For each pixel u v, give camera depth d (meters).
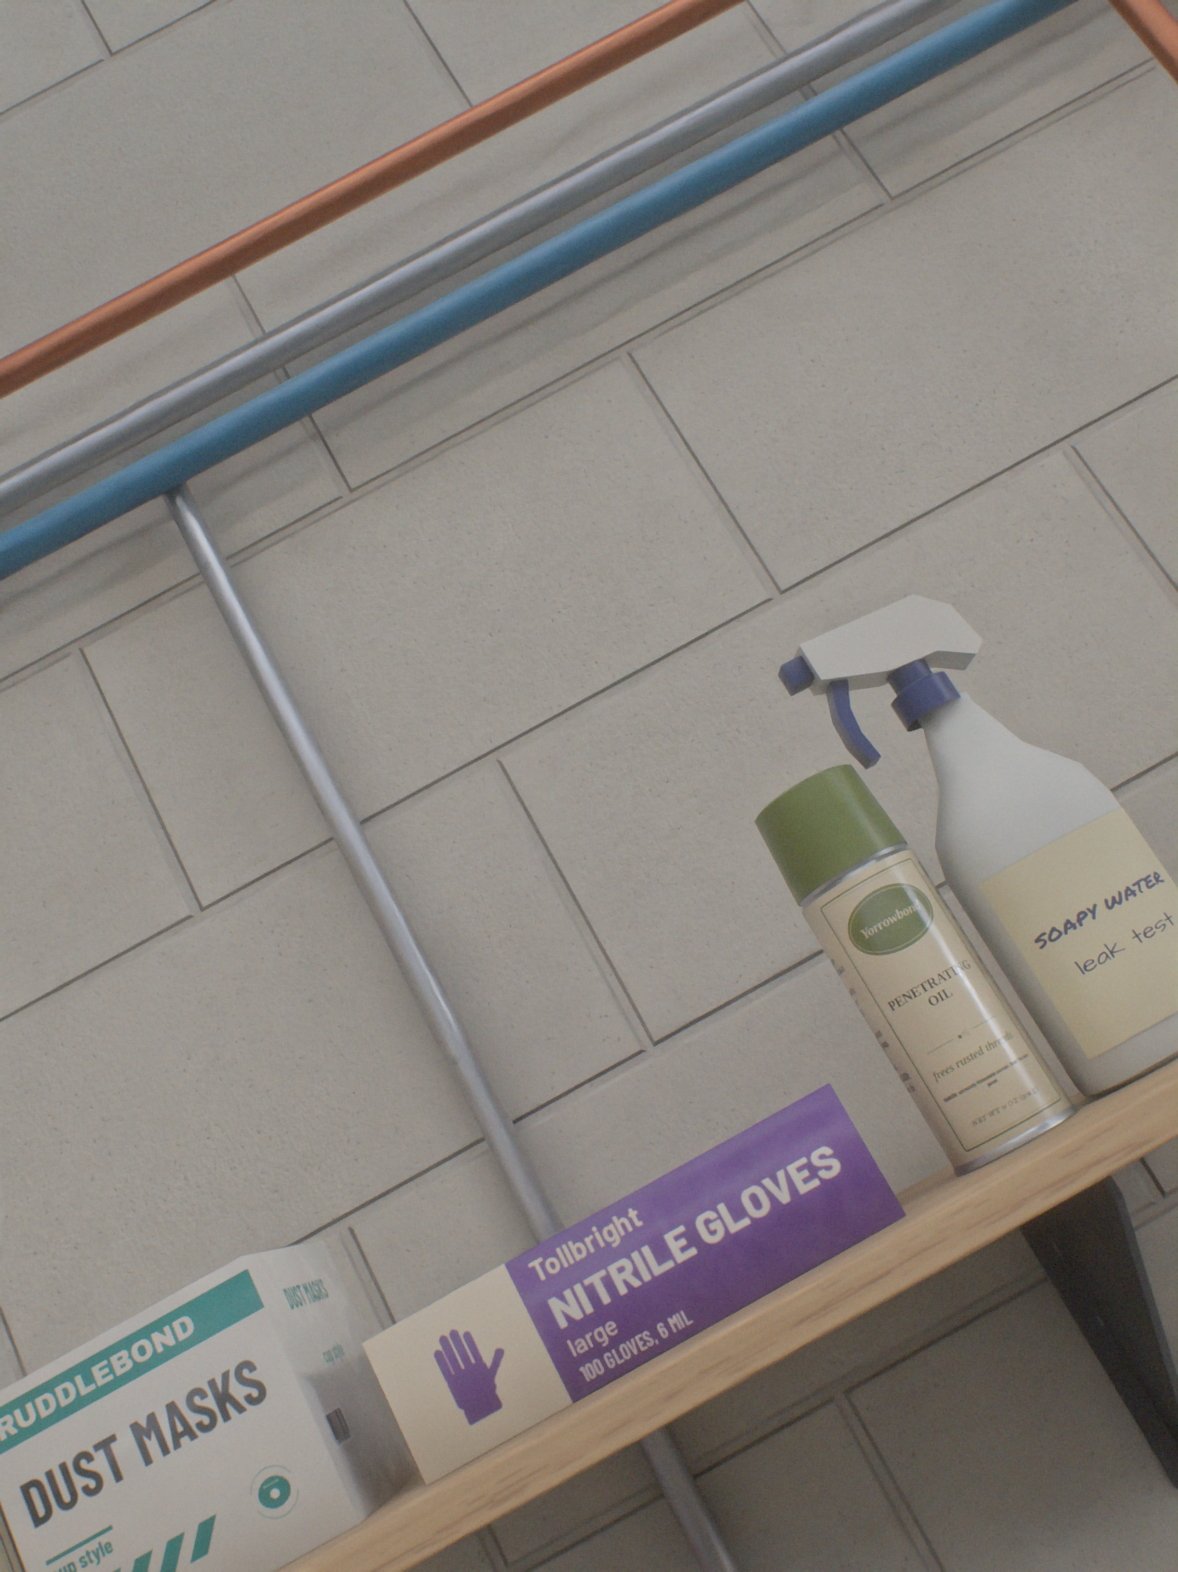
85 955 0.941
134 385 1.046
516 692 0.954
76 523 0.973
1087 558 0.934
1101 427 0.956
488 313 0.987
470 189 1.056
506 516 0.987
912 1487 0.809
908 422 0.972
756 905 0.901
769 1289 0.675
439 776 0.945
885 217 1.013
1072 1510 0.798
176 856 0.951
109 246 1.078
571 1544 0.821
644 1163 0.869
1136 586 0.926
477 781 0.942
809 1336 0.613
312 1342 0.724
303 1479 0.670
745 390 0.991
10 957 0.946
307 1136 0.896
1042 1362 0.818
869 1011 0.749
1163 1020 0.714
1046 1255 0.829
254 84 1.101
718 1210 0.686
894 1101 0.862
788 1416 0.825
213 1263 0.883
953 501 0.954
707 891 0.907
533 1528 0.825
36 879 0.958
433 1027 0.878
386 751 0.954
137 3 1.133
